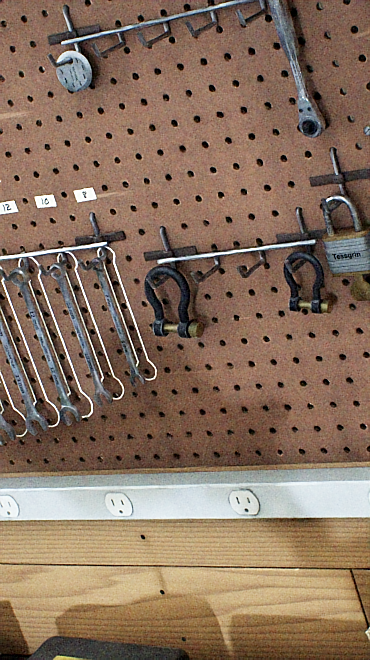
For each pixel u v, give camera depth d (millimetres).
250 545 1553
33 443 1639
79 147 1422
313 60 1260
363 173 1284
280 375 1431
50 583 1734
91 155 1419
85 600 1718
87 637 1747
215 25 1282
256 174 1340
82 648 1596
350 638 1546
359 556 1489
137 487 1555
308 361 1407
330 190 1311
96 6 1340
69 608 1738
